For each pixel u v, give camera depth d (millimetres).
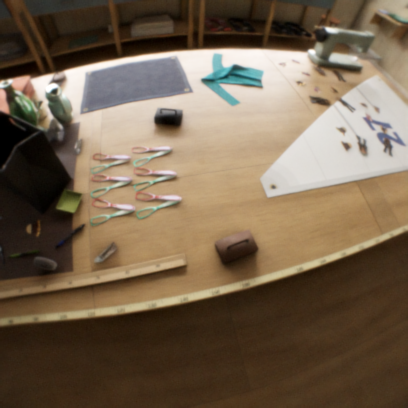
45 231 781
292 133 1093
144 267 739
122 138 1016
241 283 743
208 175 941
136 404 973
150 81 1240
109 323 1180
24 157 653
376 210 908
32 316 631
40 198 779
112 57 2509
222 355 1135
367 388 1031
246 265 773
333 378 1062
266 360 1124
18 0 1661
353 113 1239
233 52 1474
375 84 1489
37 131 653
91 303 679
